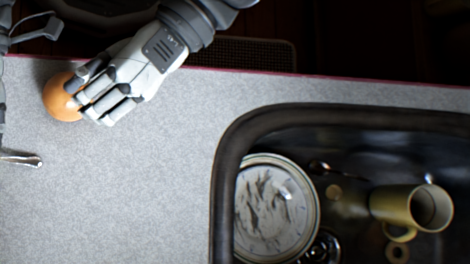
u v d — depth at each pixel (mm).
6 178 633
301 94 655
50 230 623
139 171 636
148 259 618
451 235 741
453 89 658
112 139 643
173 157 639
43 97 609
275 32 1521
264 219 760
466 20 958
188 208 629
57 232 623
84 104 448
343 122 646
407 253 753
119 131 644
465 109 653
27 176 634
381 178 781
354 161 783
